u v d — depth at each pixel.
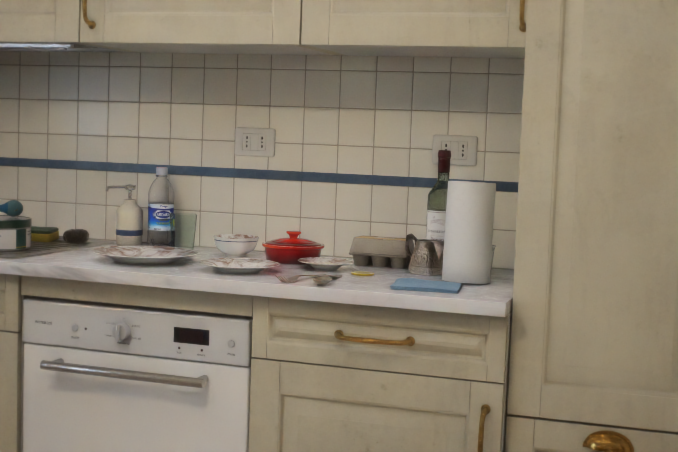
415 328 2.407
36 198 3.334
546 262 2.337
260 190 3.110
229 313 2.542
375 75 2.988
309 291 2.431
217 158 3.144
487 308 2.312
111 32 2.861
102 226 3.271
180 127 3.174
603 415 2.320
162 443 2.619
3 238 2.883
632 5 2.252
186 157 3.174
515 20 2.543
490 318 2.350
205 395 2.577
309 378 2.484
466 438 2.384
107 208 3.262
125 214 3.096
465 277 2.559
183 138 3.173
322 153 3.048
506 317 2.340
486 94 2.900
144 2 2.832
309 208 3.069
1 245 2.882
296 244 2.828
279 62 3.070
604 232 2.297
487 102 2.900
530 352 2.359
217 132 3.140
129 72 3.213
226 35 2.764
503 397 2.360
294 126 3.068
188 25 2.794
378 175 2.999
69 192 3.298
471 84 2.910
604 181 2.291
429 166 2.958
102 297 2.641
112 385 2.651
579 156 2.303
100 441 2.671
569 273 2.325
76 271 2.606
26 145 3.334
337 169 3.037
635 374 2.297
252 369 2.525
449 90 2.929
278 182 3.093
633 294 2.287
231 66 3.114
